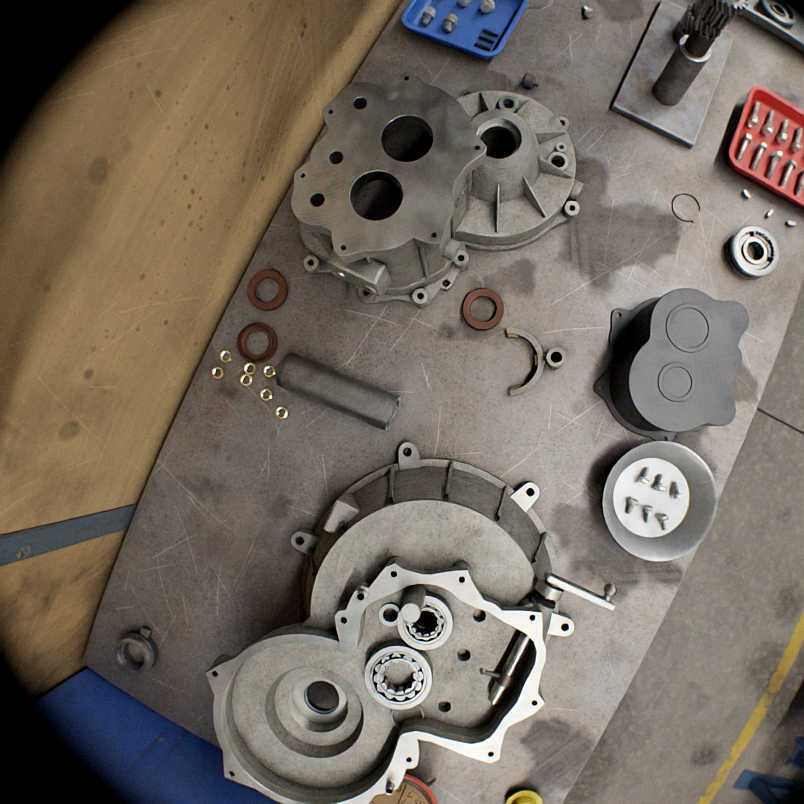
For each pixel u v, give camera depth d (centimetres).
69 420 42.0
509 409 59.4
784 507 137.8
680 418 52.3
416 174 43.4
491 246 59.4
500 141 61.1
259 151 51.9
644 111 60.0
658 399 52.5
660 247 60.3
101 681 59.1
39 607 46.3
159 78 33.9
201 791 50.8
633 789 133.8
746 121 60.8
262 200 57.4
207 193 47.1
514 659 47.0
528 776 57.2
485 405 59.5
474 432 59.3
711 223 60.5
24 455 37.7
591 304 60.0
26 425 36.8
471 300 59.3
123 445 52.1
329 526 51.4
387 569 46.2
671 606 136.6
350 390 55.0
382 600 48.9
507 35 59.3
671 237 60.4
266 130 51.1
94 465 48.3
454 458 59.2
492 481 57.8
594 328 59.9
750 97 58.8
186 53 35.0
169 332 51.8
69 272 35.0
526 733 57.5
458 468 57.9
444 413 59.4
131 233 39.8
